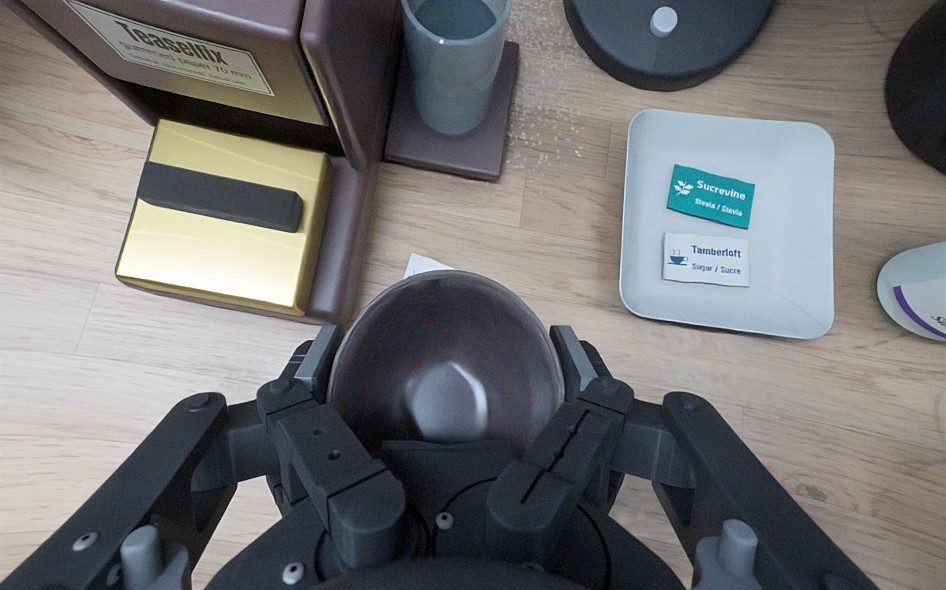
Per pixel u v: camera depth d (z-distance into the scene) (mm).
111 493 102
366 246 367
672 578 86
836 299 372
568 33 403
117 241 361
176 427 119
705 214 374
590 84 396
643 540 339
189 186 279
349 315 336
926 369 366
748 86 399
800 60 404
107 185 367
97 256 359
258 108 268
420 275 158
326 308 309
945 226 383
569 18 398
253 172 295
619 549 90
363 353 170
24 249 358
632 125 366
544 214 376
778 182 383
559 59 398
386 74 344
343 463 100
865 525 347
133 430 340
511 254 370
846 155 391
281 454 116
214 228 289
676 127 374
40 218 362
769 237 378
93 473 335
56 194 365
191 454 112
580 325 362
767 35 407
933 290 338
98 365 346
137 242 286
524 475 93
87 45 249
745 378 360
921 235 382
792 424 356
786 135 374
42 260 357
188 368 347
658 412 135
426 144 366
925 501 352
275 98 254
